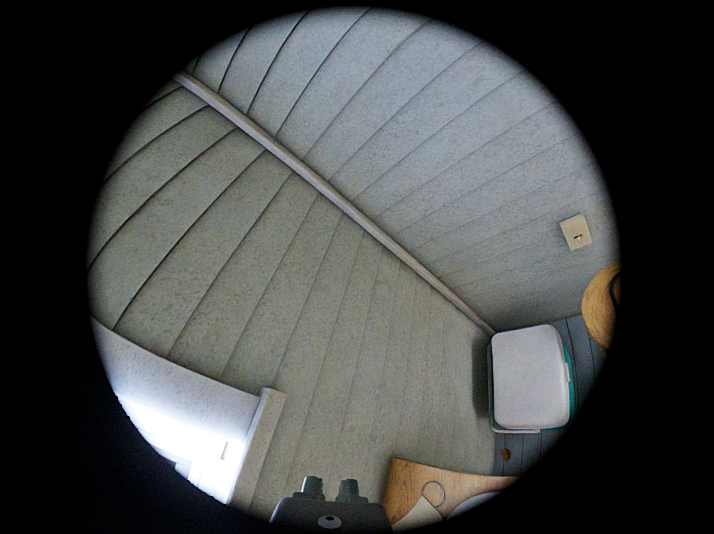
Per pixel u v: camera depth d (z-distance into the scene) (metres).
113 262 0.355
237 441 0.370
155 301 0.386
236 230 0.530
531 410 0.683
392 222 0.827
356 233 0.806
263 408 0.400
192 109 0.543
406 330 0.805
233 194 0.561
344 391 0.570
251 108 0.610
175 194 0.466
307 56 0.477
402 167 0.659
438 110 0.514
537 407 0.673
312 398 0.521
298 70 0.506
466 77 0.444
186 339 0.402
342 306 0.667
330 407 0.535
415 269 0.954
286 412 0.468
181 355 0.387
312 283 0.616
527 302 0.997
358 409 0.582
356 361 0.623
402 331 0.792
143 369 0.320
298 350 0.537
